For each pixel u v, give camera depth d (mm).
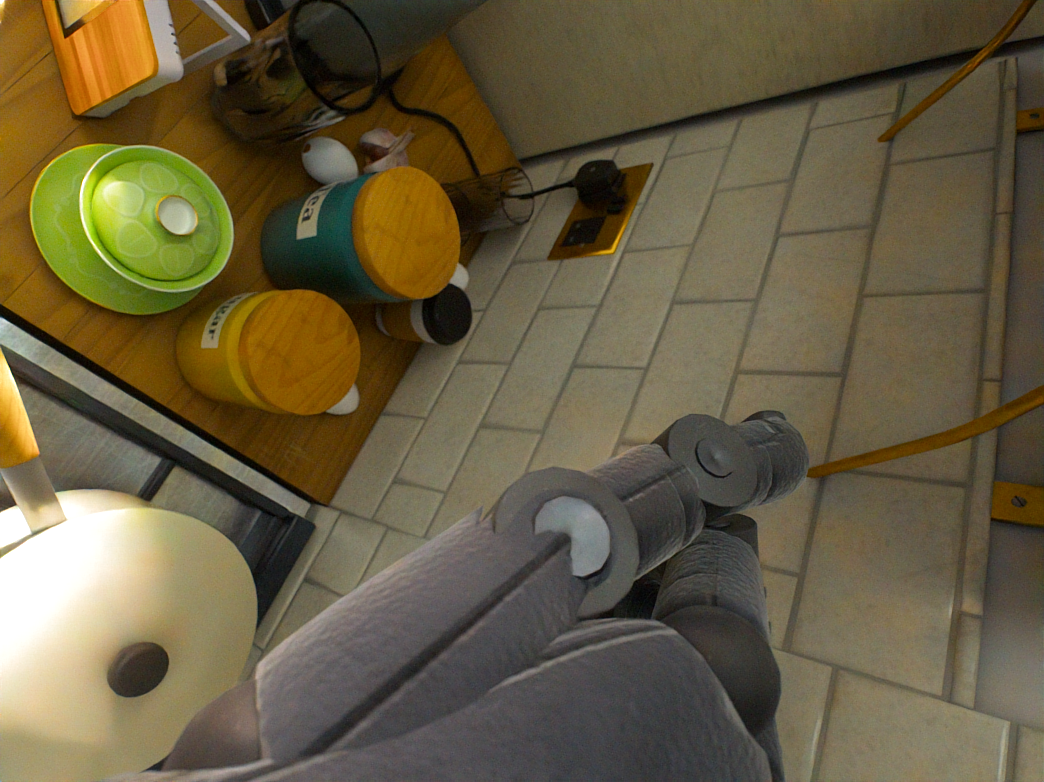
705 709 65
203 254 412
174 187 390
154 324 465
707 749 63
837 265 451
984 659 282
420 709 58
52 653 311
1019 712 265
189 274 413
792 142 560
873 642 303
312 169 536
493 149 765
